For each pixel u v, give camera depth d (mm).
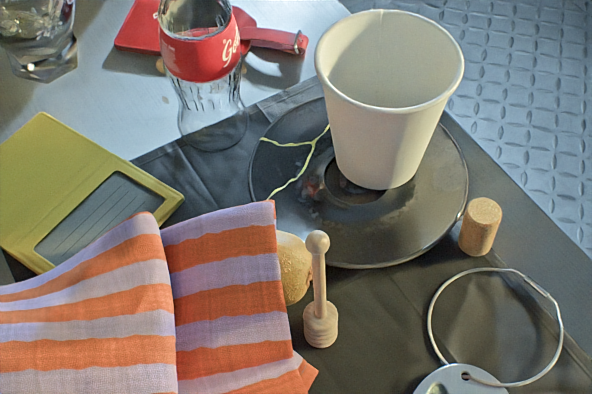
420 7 1979
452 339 448
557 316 450
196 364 415
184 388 420
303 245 442
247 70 586
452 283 470
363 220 489
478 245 468
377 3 1990
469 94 1791
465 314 457
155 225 447
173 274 446
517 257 483
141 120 557
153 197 505
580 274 475
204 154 534
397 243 475
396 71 495
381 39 480
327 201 496
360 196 498
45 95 573
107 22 621
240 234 432
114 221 494
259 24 618
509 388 429
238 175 523
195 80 469
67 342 381
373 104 517
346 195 499
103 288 419
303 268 436
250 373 427
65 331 388
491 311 458
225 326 417
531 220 500
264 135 520
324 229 486
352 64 487
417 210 494
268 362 423
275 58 594
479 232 457
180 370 416
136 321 403
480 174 523
